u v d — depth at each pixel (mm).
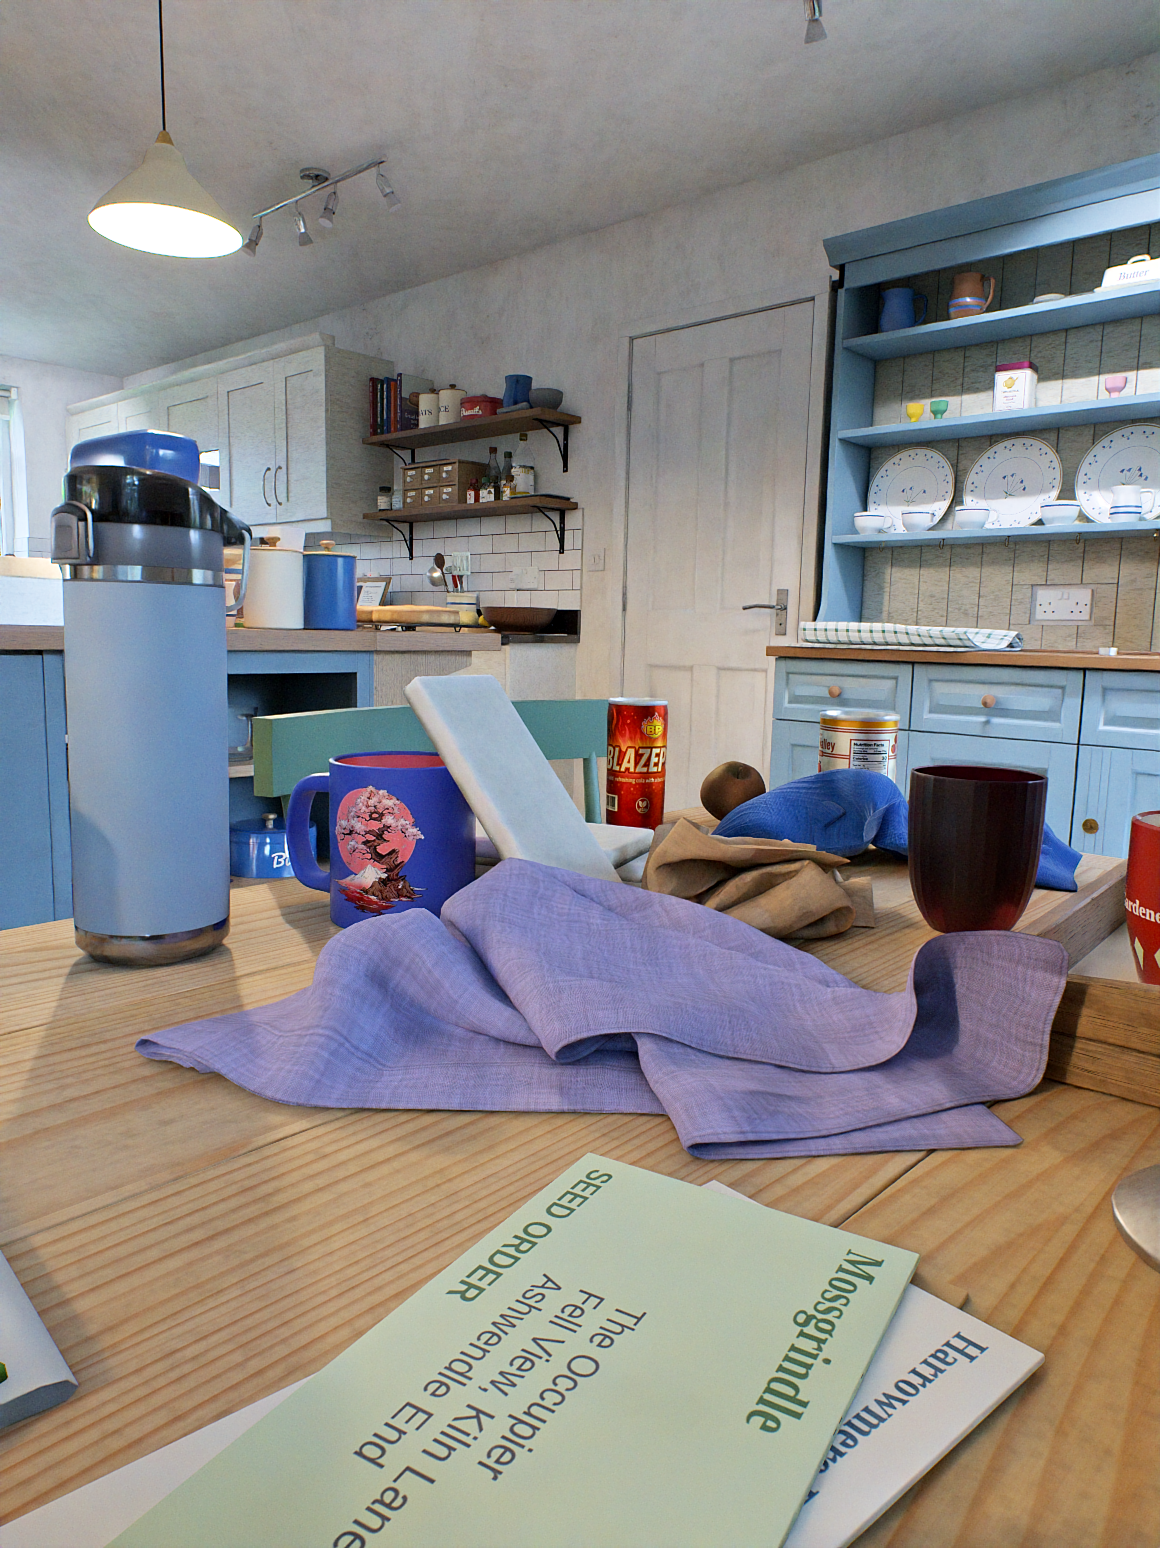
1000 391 2825
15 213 3934
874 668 2853
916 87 2886
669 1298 282
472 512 4329
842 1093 417
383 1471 223
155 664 537
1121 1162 377
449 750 623
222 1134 382
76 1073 431
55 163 3494
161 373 6233
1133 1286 305
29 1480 228
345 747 896
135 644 533
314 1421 236
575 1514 213
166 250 2376
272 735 808
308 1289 294
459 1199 342
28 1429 242
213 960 578
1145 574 2789
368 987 454
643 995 445
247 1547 204
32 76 2939
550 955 496
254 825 2218
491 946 497
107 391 6496
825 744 989
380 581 4726
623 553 3927
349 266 4420
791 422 3423
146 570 530
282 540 2388
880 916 699
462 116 3103
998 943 436
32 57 2839
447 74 2871
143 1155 366
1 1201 335
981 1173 366
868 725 963
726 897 636
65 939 610
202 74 2903
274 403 4832
